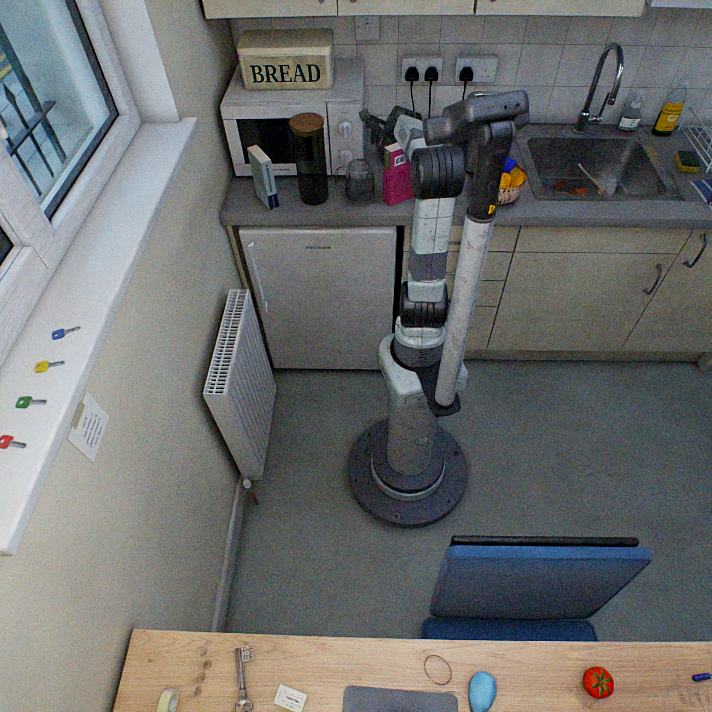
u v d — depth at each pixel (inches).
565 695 39.31
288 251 71.22
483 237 35.30
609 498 79.01
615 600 69.94
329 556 74.65
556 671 40.35
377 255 71.35
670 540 74.75
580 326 84.27
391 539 75.99
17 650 29.19
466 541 41.77
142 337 45.51
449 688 39.85
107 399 39.60
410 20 68.66
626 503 78.44
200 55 58.66
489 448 84.83
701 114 77.30
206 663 41.25
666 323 82.98
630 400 89.90
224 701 39.59
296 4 57.31
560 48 70.76
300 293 77.83
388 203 66.91
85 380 33.83
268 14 58.20
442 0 56.56
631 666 40.37
